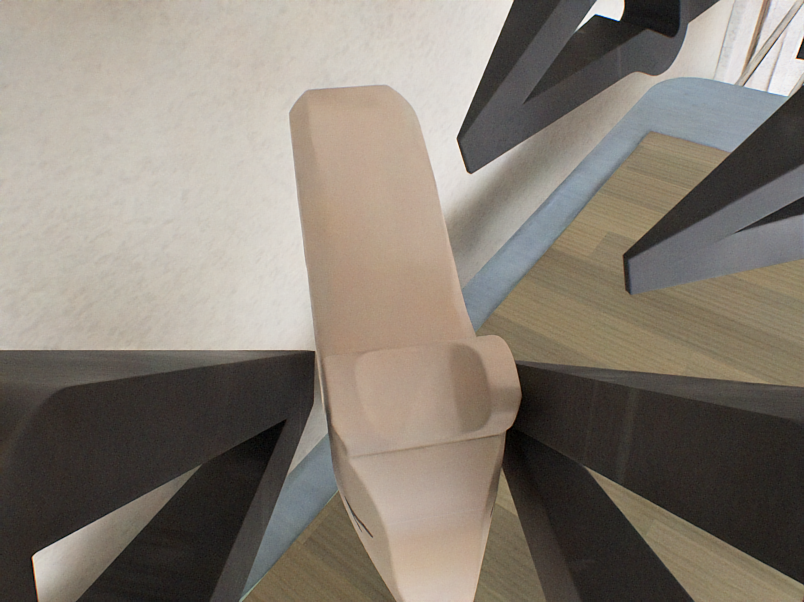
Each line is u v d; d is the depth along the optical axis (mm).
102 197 249
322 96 125
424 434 83
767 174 97
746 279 373
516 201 570
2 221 223
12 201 223
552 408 79
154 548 73
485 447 87
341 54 322
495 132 141
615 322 361
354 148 118
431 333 100
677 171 450
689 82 533
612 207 429
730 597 257
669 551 271
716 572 264
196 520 77
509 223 577
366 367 85
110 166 247
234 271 323
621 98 684
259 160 307
